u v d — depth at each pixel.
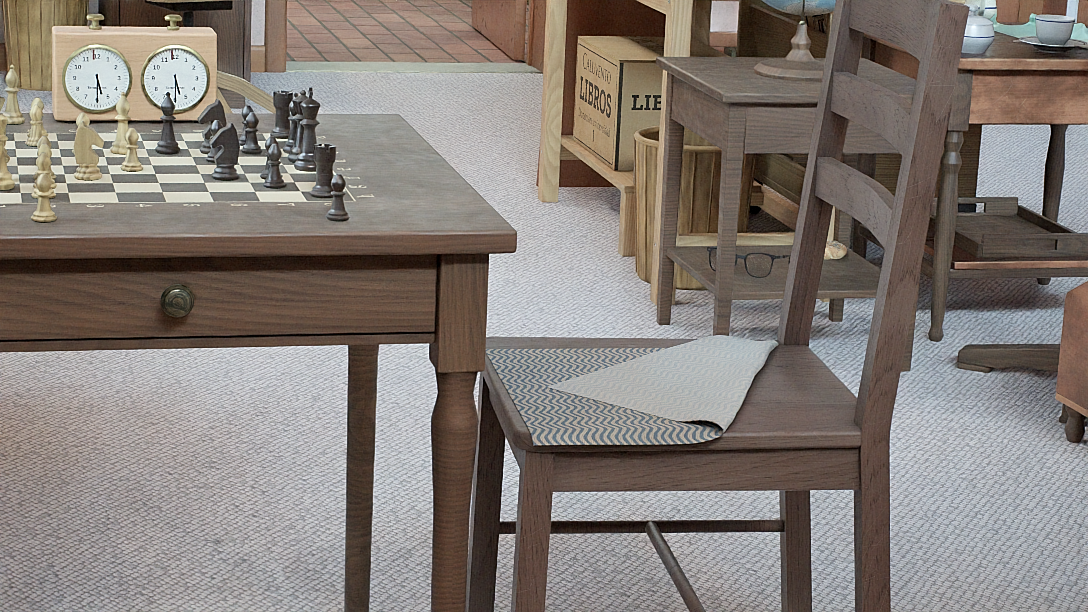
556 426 2.675
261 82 7.785
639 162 5.253
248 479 3.857
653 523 3.113
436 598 2.570
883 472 2.731
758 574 3.534
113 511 3.680
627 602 3.400
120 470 3.873
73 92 2.912
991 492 3.960
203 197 2.534
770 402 2.811
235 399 4.290
